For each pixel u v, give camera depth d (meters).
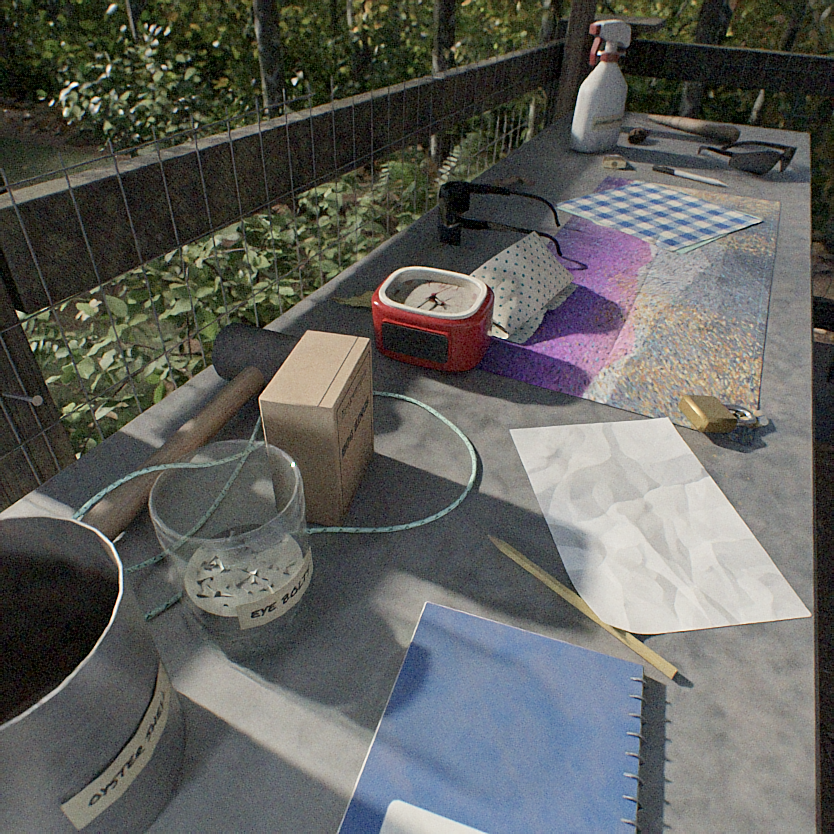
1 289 0.496
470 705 0.345
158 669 0.296
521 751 0.326
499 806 0.305
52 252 0.527
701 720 0.350
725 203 1.040
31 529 0.292
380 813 0.302
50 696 0.220
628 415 0.573
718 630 0.396
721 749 0.338
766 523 0.470
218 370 0.576
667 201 1.033
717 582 0.425
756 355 0.659
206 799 0.313
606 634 0.392
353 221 2.198
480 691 0.351
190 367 1.493
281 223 1.370
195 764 0.326
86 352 1.565
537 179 1.124
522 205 1.014
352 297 0.746
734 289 0.783
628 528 0.462
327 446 0.409
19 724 0.215
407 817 0.301
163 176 0.603
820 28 2.707
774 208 1.025
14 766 0.223
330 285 0.770
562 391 0.599
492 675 0.359
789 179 1.155
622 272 0.815
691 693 0.363
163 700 0.296
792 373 0.634
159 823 0.304
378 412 0.569
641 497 0.487
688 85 3.073
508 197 1.043
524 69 1.427
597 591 0.417
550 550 0.445
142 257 0.613
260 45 4.030
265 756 0.330
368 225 1.944
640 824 0.308
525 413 0.572
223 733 0.339
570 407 0.581
